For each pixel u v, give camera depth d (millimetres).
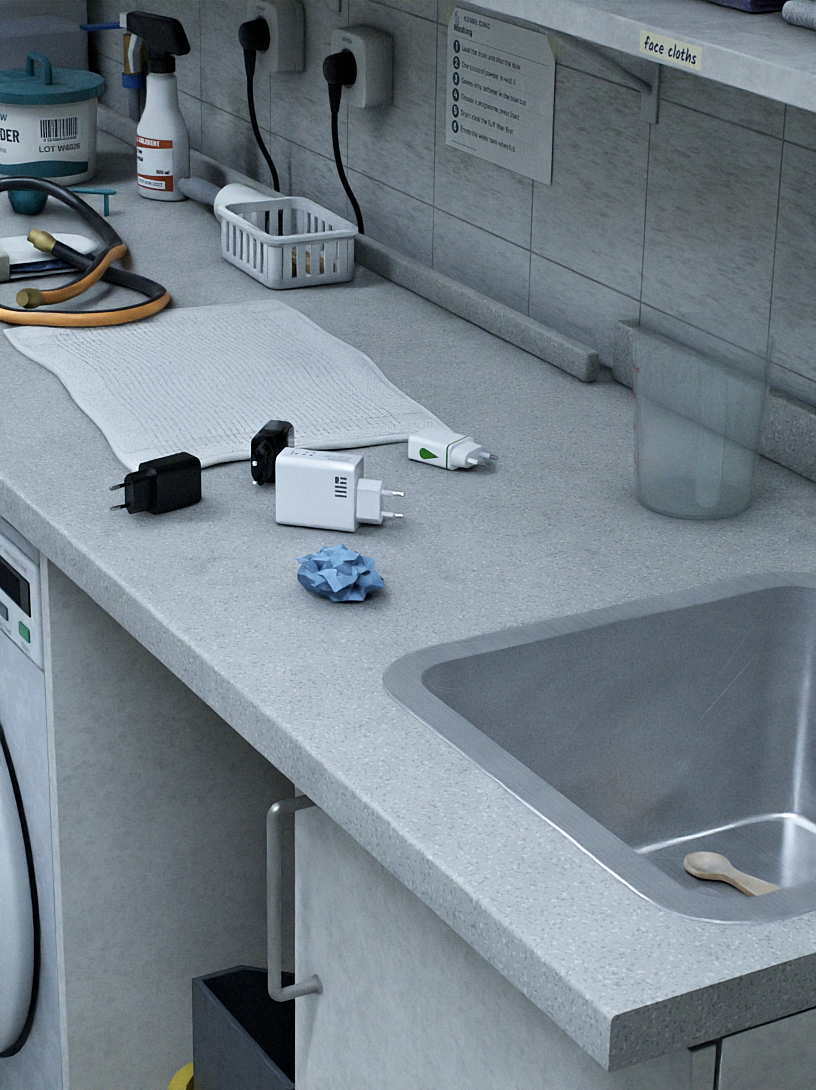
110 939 2338
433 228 2713
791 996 1449
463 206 2648
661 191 2321
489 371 2433
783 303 2187
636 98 2330
